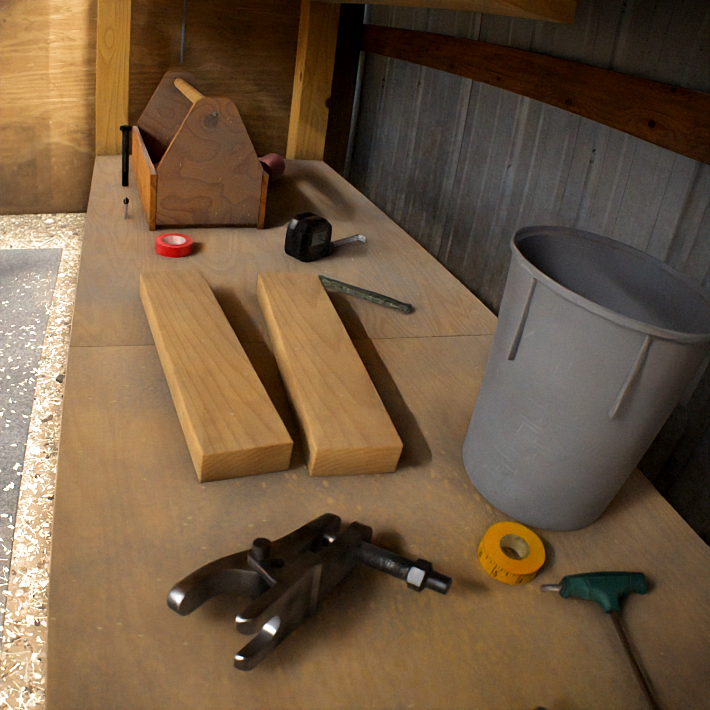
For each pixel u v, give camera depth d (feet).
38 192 5.719
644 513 1.628
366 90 5.700
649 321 1.636
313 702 1.133
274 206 4.071
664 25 2.089
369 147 5.734
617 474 1.433
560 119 2.941
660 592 1.343
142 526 1.577
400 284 3.090
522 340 1.481
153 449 1.860
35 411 3.175
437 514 1.662
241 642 1.273
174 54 5.231
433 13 4.199
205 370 2.052
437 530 1.605
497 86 3.339
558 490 1.497
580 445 1.398
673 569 1.413
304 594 1.275
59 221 5.710
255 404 1.901
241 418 1.834
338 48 5.405
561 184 3.031
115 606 1.338
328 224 3.216
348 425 1.832
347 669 1.210
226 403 1.896
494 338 1.693
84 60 5.124
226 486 1.738
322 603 1.381
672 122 2.013
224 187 3.452
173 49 5.205
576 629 1.264
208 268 3.086
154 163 4.720
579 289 1.813
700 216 2.077
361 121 5.892
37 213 5.830
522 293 1.469
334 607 1.371
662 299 1.581
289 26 5.235
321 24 4.738
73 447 1.836
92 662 1.192
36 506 2.574
